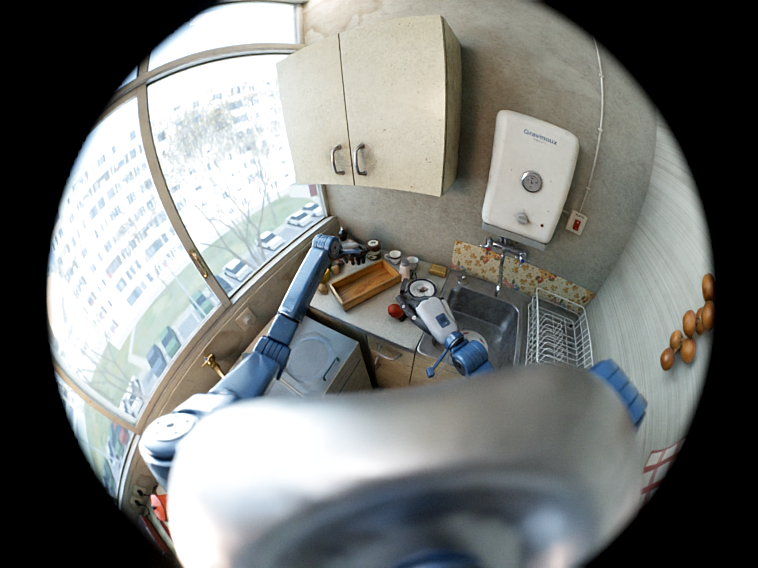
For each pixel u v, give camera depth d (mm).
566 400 61
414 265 1012
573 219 521
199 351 602
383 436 68
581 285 670
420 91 346
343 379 856
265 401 99
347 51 292
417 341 779
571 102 241
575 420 50
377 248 1072
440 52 234
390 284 960
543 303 851
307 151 626
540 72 226
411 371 952
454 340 548
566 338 688
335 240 710
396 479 51
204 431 64
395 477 51
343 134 528
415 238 1026
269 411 84
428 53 247
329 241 687
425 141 451
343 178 658
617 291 463
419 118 407
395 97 383
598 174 353
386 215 1009
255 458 54
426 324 595
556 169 360
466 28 209
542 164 377
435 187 540
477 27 187
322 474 52
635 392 79
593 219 473
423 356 787
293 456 58
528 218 513
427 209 879
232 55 214
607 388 59
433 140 439
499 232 610
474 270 972
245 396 284
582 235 545
